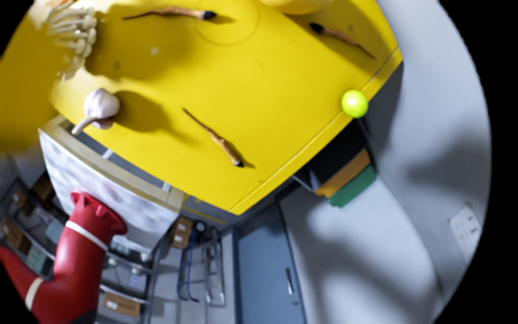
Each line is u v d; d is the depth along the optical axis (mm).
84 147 224
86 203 254
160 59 135
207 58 141
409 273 328
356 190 913
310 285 872
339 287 685
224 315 1240
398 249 495
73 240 178
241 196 272
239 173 239
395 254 495
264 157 223
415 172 293
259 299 1181
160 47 127
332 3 93
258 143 208
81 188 245
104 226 268
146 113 172
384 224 679
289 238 1329
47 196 789
